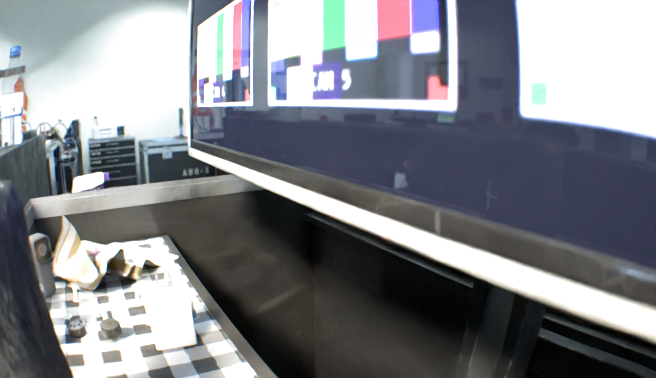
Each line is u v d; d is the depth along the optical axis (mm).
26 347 105
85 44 3761
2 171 419
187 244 646
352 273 689
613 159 94
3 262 101
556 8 101
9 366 95
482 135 138
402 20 163
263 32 278
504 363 323
